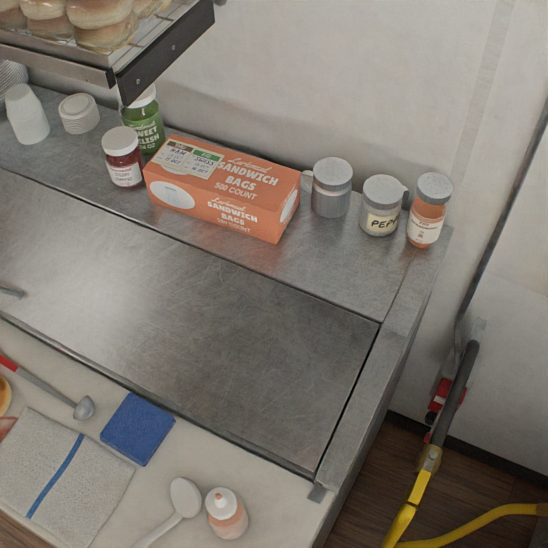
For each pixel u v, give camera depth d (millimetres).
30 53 844
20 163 1155
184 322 1016
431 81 882
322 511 922
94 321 1059
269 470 962
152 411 1006
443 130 945
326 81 982
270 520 916
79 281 1076
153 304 1034
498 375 1421
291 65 990
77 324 1067
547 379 1333
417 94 914
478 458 1837
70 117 1159
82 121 1175
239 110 1139
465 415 1661
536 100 814
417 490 1025
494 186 982
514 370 1371
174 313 1022
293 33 934
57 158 1158
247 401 973
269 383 968
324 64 956
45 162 1153
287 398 958
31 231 1116
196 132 1253
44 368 1071
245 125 1165
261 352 977
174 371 1010
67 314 1074
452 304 1294
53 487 943
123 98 855
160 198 1060
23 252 1115
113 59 1186
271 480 953
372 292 967
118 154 1028
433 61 852
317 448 937
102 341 1050
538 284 1110
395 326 931
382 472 1849
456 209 1069
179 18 905
